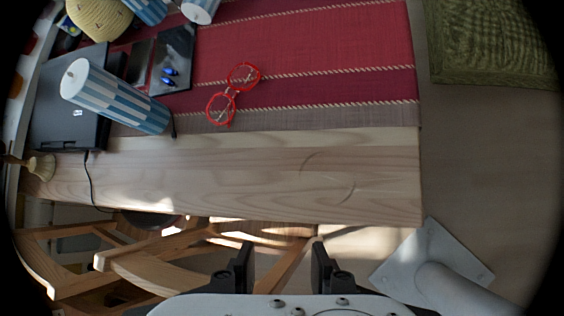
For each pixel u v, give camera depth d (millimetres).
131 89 447
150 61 606
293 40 513
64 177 605
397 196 402
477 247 962
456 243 977
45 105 614
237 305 84
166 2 647
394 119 427
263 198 457
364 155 429
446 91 1129
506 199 969
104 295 1126
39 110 622
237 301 88
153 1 581
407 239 1030
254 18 552
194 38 572
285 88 493
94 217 1007
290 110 479
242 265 129
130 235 857
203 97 538
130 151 560
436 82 1124
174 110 550
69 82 366
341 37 487
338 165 436
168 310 80
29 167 574
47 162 611
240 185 473
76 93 353
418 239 1019
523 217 934
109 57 616
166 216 804
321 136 455
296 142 464
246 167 478
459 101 1104
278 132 478
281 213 443
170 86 555
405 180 404
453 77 1043
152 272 406
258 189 463
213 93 533
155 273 405
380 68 454
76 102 370
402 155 413
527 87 1022
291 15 528
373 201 409
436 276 805
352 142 439
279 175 459
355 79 461
